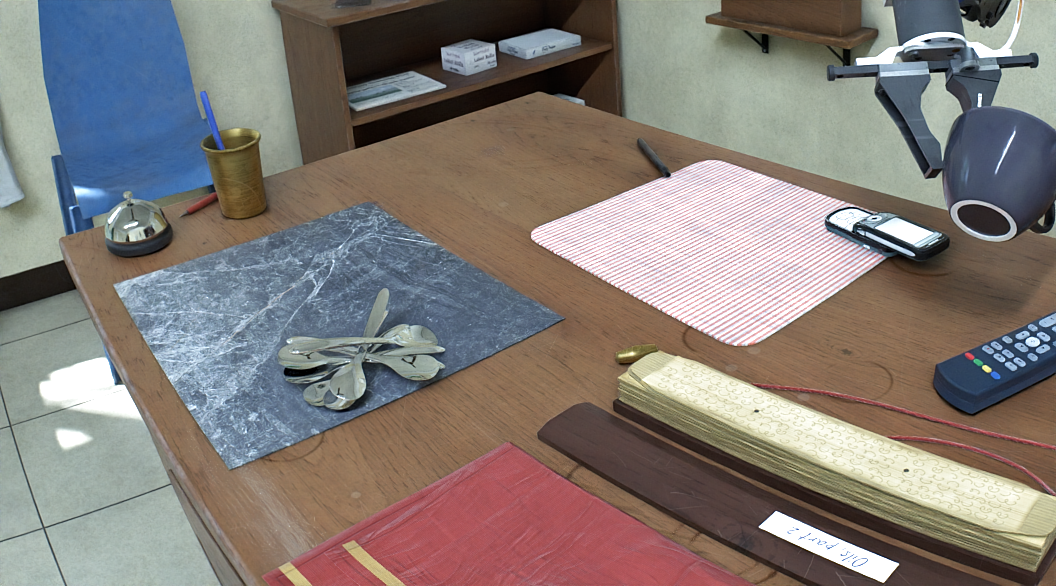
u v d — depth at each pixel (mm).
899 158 2345
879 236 821
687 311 755
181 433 570
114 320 719
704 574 441
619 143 1162
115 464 1434
